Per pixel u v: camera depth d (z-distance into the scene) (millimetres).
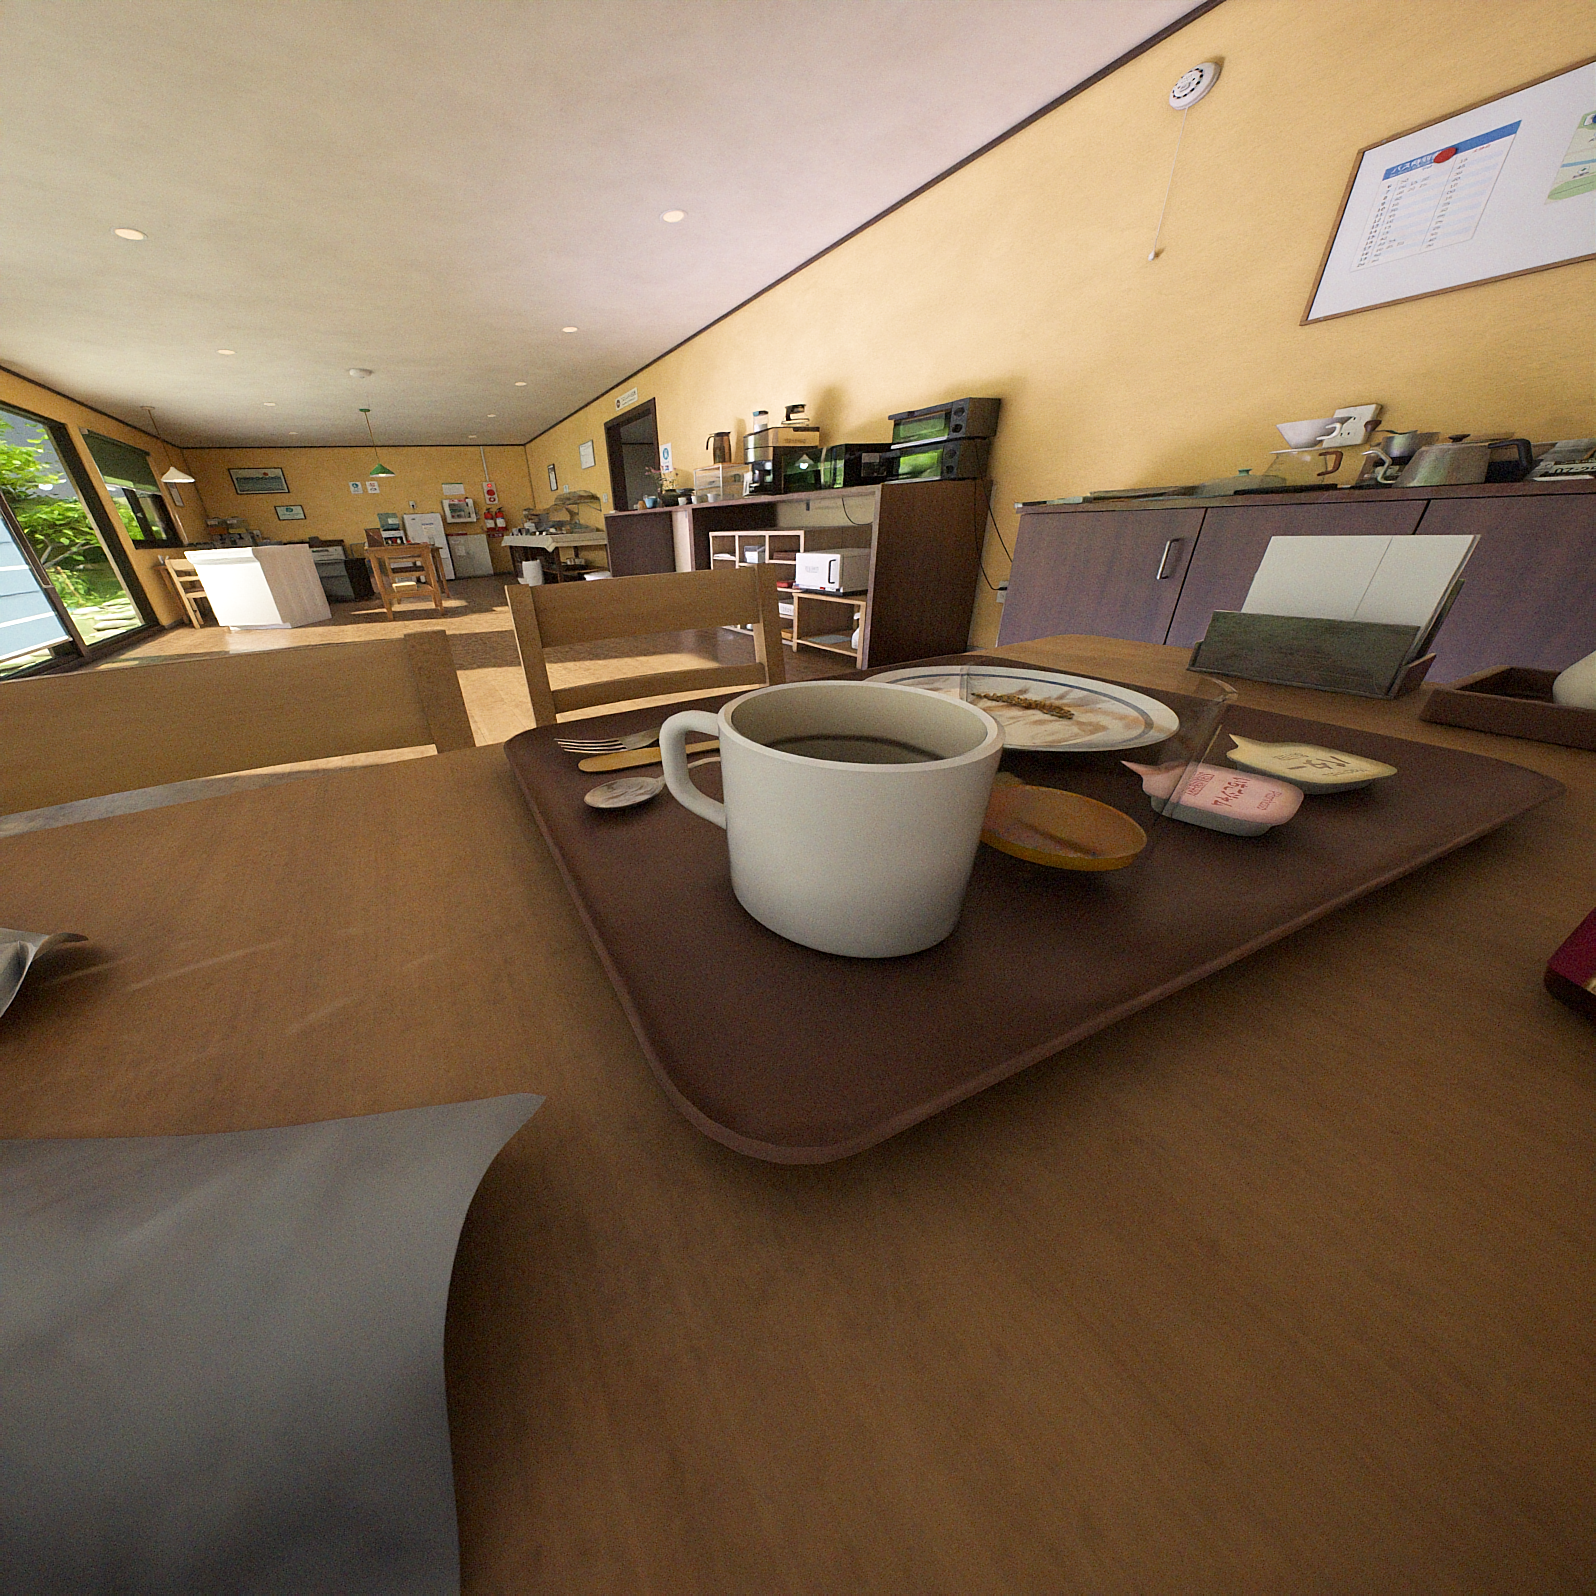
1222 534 1412
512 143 1903
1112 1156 119
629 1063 147
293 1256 88
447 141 1873
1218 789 232
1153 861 206
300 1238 90
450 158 1959
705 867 218
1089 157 1827
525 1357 96
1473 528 1086
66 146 1789
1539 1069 131
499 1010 165
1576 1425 82
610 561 4946
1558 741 282
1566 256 1175
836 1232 110
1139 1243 105
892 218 2475
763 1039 145
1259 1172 115
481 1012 165
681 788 227
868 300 2687
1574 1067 131
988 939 174
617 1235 111
